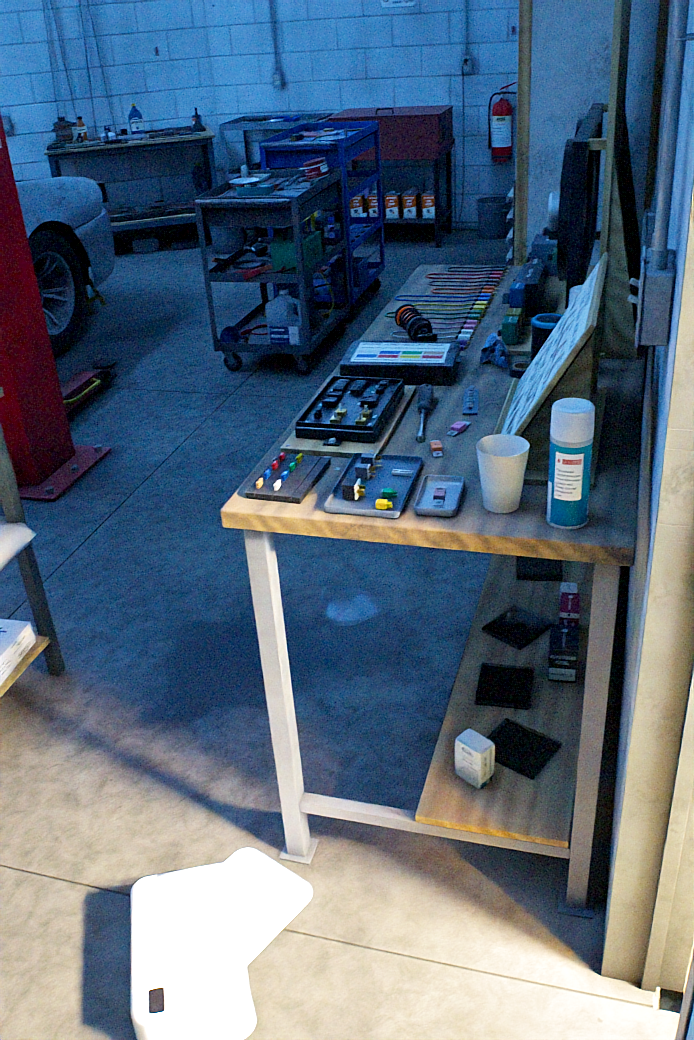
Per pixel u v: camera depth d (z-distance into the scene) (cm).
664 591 132.1
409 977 179.0
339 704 249.2
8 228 338.1
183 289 611.3
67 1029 173.6
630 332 209.0
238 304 573.6
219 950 174.5
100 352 512.0
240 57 688.6
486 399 197.0
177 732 243.6
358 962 182.5
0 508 359.2
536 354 208.1
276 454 180.2
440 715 243.0
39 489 367.7
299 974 181.0
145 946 175.8
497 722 212.1
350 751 233.6
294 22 666.1
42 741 243.6
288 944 187.0
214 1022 166.1
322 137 490.3
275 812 217.7
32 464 366.5
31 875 205.7
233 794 223.4
